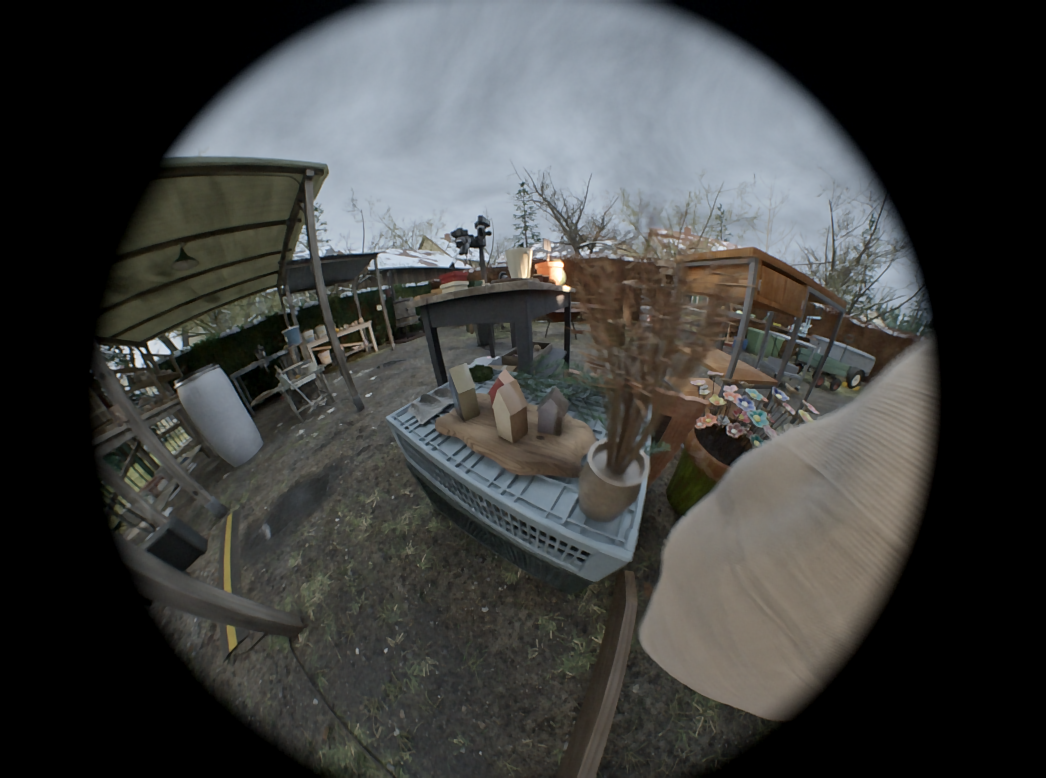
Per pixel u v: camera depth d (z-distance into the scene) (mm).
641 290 3707
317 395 1952
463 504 384
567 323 1316
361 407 1451
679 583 62
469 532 576
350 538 513
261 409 1811
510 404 286
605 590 376
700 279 565
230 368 1319
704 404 335
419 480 551
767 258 235
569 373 531
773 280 259
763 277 272
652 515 558
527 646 264
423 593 391
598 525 208
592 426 387
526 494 266
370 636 230
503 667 214
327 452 968
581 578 252
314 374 1399
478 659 232
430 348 812
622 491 163
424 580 430
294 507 563
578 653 230
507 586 428
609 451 175
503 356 1209
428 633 282
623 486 156
